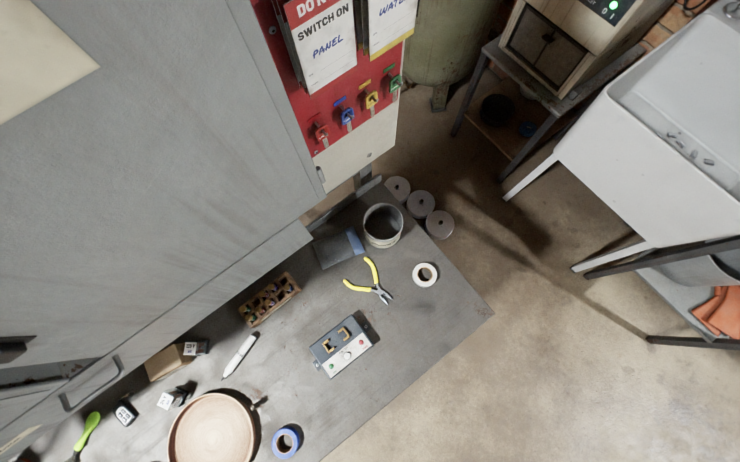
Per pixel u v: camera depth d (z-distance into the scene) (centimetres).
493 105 167.0
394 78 51.2
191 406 74.6
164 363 73.9
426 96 197.2
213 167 23.6
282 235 52.0
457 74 171.2
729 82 104.6
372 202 87.3
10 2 11.0
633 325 154.6
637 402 145.5
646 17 99.7
